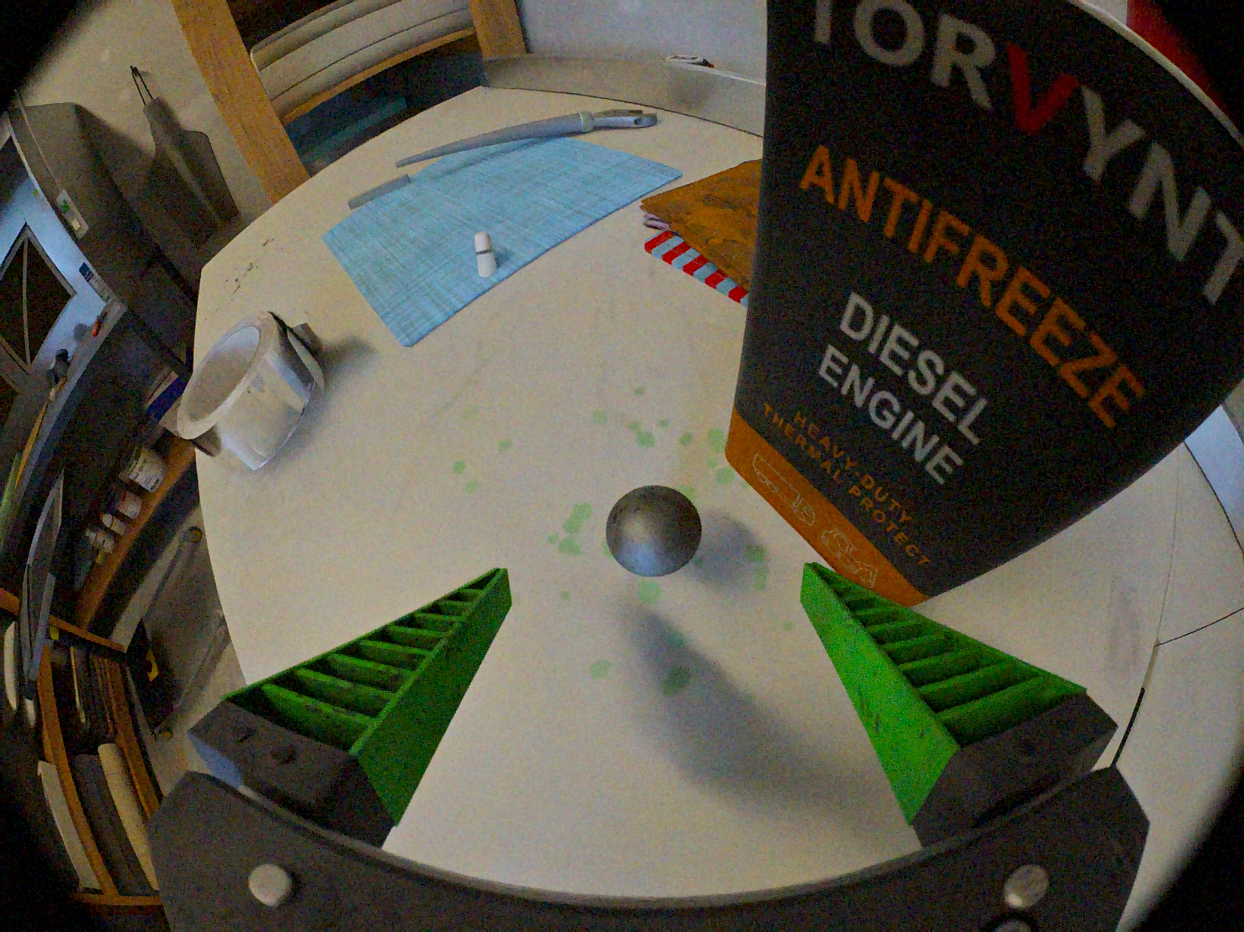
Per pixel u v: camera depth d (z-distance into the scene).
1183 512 0.123
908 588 0.125
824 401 0.113
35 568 0.443
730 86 0.328
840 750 0.132
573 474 0.203
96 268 0.559
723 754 0.139
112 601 1.156
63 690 0.571
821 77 0.052
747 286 0.231
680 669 0.156
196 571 1.190
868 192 0.063
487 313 0.263
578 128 0.383
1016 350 0.055
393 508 0.206
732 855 0.117
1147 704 0.083
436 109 0.570
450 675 0.085
